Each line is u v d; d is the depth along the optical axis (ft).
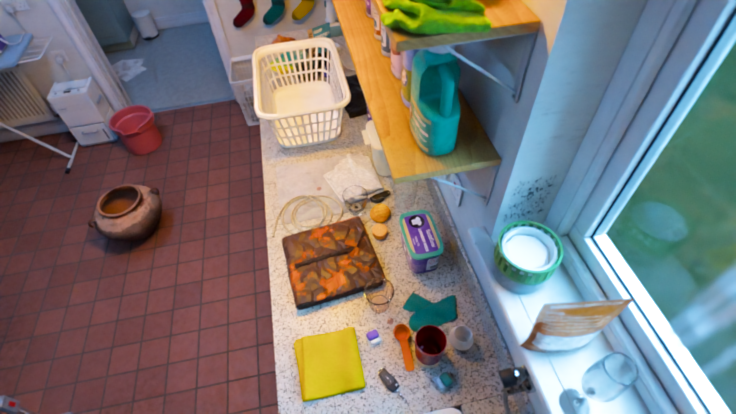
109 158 10.216
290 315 4.174
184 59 13.022
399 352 3.885
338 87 5.796
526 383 3.182
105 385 6.697
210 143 10.391
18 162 10.289
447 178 4.493
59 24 9.043
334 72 6.014
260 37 7.775
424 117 2.892
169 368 6.832
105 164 10.083
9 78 9.463
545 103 2.519
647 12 2.117
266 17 9.625
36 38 9.158
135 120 10.376
